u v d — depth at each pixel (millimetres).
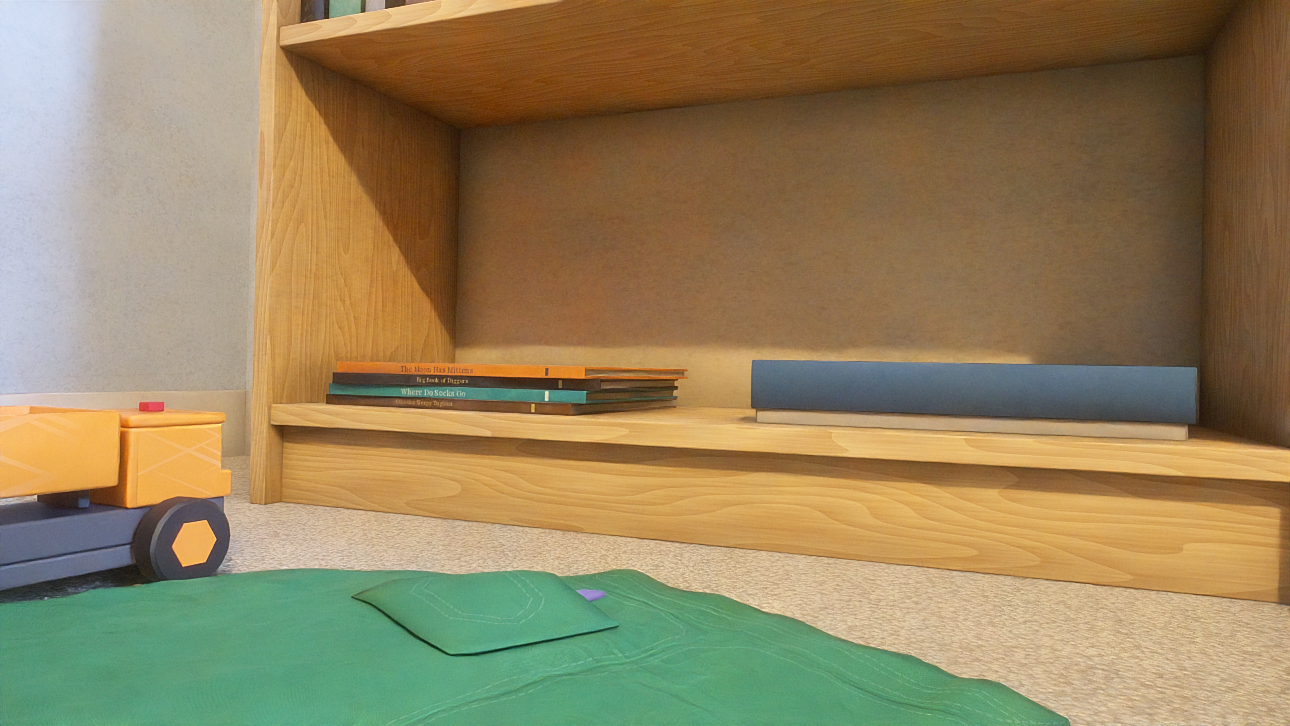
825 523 610
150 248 1071
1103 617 471
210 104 1149
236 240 1191
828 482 609
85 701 302
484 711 308
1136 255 778
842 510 605
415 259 977
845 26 715
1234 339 648
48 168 955
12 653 346
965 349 831
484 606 398
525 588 415
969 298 830
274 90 784
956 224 836
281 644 366
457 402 749
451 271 1041
